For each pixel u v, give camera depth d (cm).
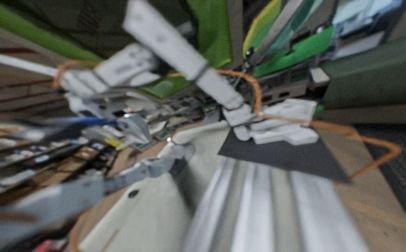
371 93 33.1
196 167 20.8
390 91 30.7
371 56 36.0
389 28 205.6
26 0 16.4
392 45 36.8
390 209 41.9
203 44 27.8
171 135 283.3
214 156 21.6
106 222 17.5
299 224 8.3
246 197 10.3
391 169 51.7
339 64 42.6
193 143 31.9
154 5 19.0
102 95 11.7
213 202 11.5
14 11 17.4
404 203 41.6
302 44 79.7
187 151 28.2
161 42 7.1
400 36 206.4
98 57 27.3
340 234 6.3
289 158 11.7
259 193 10.2
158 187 20.1
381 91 31.5
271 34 28.8
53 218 5.9
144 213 16.0
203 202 11.6
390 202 43.4
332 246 6.2
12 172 149.1
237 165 16.1
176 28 23.2
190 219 12.4
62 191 6.8
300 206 8.1
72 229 108.2
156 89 45.3
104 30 21.7
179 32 24.1
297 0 22.4
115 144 345.5
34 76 200.6
